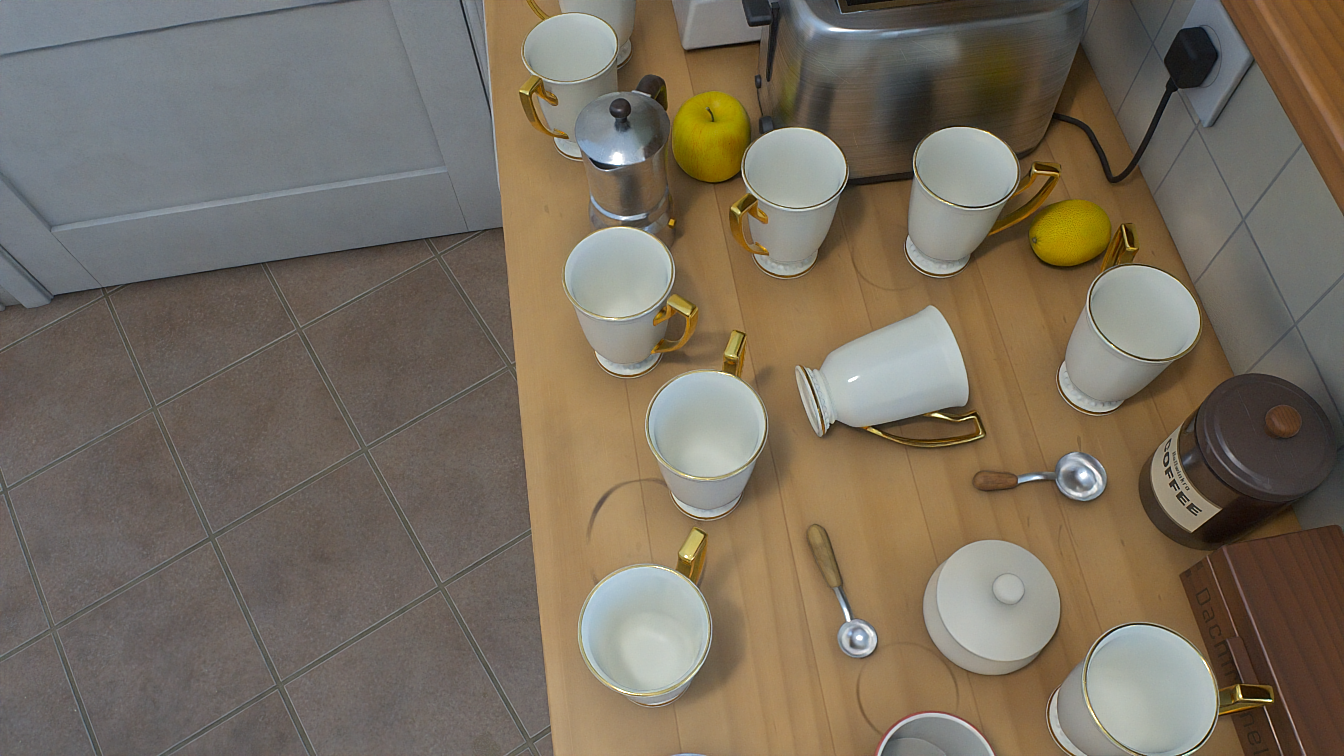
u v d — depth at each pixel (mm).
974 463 824
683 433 794
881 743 637
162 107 1630
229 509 1784
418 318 1955
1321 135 428
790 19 823
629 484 824
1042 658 751
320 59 1599
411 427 1849
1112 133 978
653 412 723
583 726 738
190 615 1697
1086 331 762
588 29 912
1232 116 800
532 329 893
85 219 1836
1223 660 727
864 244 925
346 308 1970
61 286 1975
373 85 1667
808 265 908
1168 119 894
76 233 1845
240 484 1805
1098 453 825
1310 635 678
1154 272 765
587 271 815
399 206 1932
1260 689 608
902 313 891
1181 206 895
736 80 1021
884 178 946
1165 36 876
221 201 1849
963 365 779
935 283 904
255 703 1627
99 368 1924
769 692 746
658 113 807
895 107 860
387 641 1670
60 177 1730
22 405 1891
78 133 1648
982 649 690
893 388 785
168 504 1791
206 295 1994
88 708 1628
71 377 1917
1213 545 771
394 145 1801
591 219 893
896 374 784
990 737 726
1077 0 804
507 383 1885
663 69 1030
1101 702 713
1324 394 740
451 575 1719
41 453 1844
